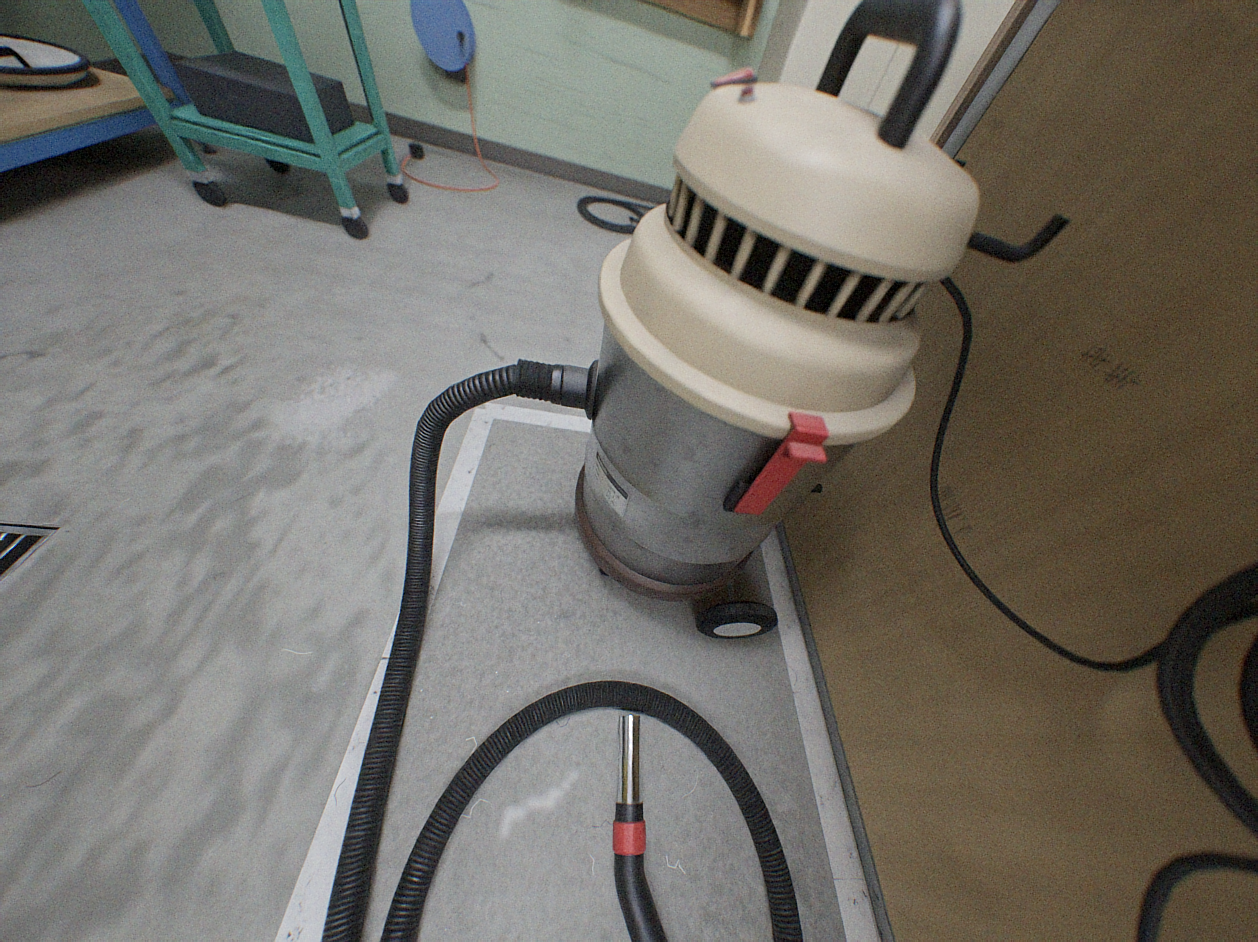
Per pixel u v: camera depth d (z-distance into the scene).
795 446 0.298
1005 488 0.428
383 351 0.963
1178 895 0.283
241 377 0.824
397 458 0.790
